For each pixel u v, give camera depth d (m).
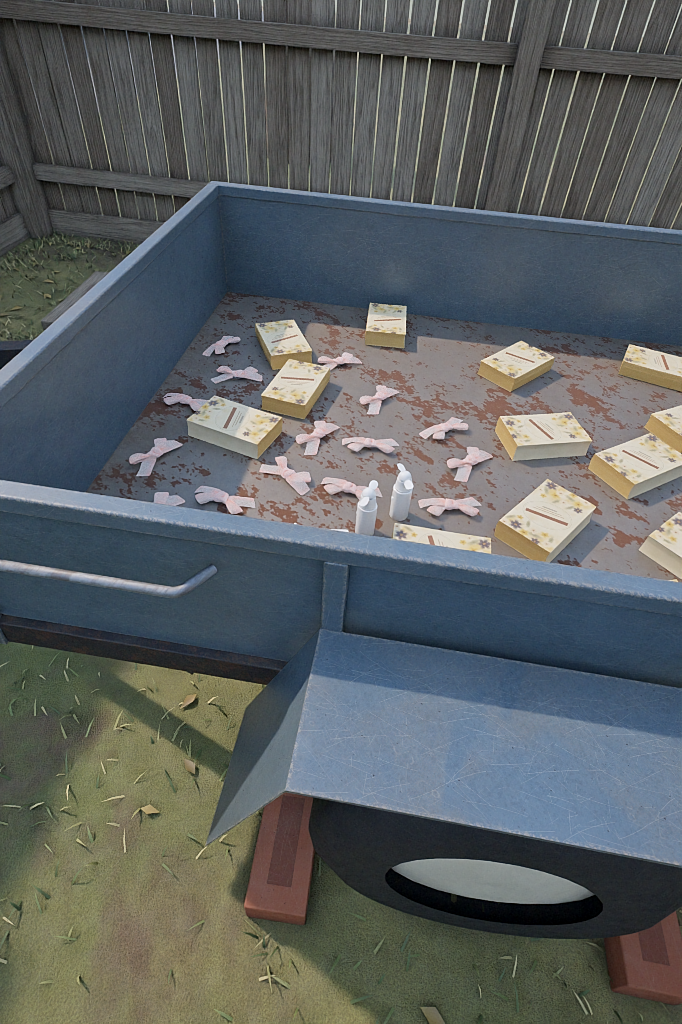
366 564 0.662
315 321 1.675
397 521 1.108
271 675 0.889
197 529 0.666
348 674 0.720
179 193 3.039
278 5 2.492
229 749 1.264
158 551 0.742
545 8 2.280
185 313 1.483
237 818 0.732
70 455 1.050
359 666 0.729
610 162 2.694
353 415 1.350
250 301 1.744
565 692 0.718
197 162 2.966
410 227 1.573
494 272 1.621
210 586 0.778
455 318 1.730
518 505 1.100
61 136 2.984
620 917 0.834
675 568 1.044
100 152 3.007
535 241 1.549
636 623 0.694
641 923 0.838
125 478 1.154
